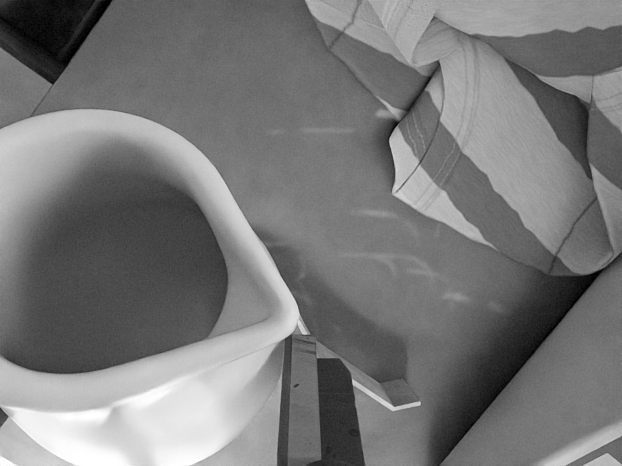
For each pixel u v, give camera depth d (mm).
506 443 277
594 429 238
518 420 280
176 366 61
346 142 285
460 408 321
